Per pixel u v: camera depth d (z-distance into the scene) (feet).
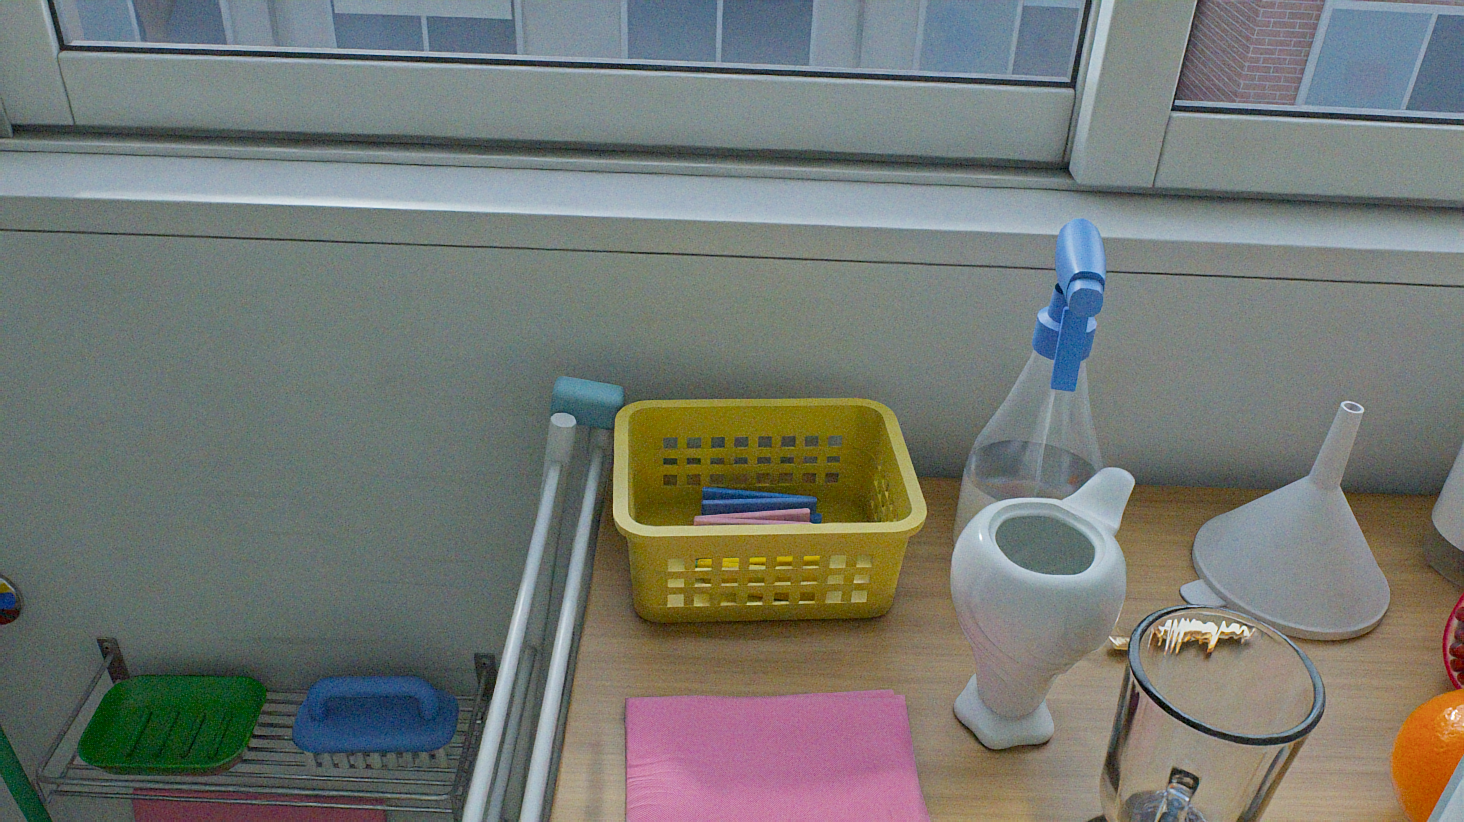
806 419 2.403
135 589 2.913
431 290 2.437
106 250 2.397
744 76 2.517
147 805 3.284
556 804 1.846
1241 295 2.413
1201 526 2.496
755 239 2.366
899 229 2.350
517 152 2.615
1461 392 2.534
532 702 2.750
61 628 2.993
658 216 2.352
